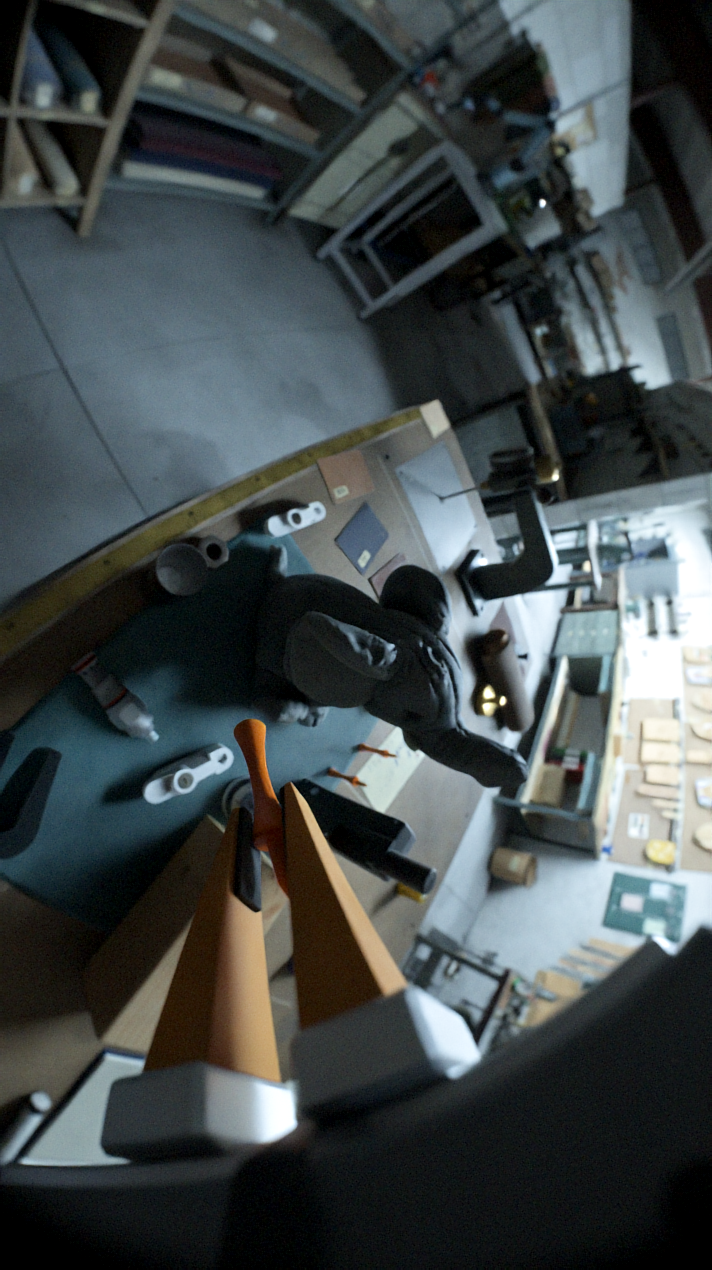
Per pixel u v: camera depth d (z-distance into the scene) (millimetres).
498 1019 1147
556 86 941
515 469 585
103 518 913
